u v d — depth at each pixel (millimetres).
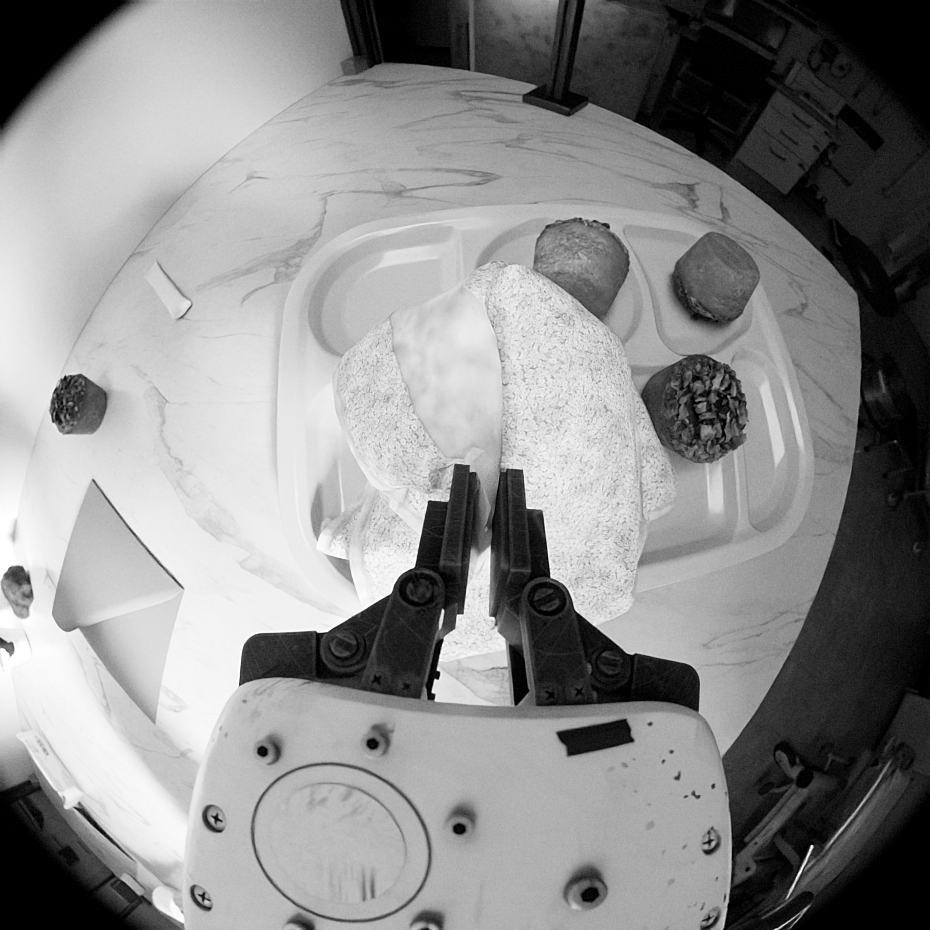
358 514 174
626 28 382
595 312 179
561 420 120
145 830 136
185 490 199
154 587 183
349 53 255
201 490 199
